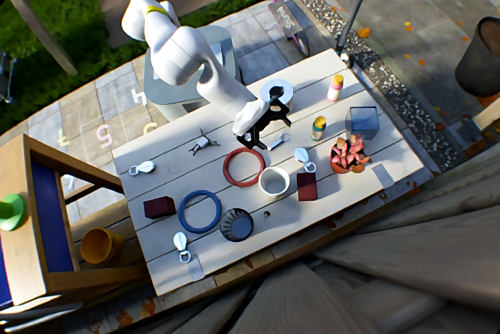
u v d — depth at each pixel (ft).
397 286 0.727
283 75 2.938
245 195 2.537
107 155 4.880
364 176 2.448
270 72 5.017
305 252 3.894
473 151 4.006
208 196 2.551
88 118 5.248
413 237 1.014
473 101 4.308
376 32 5.056
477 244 0.535
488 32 3.586
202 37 1.372
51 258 1.857
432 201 1.851
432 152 4.109
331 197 2.424
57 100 5.581
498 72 3.513
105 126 5.109
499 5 5.011
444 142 4.139
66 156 2.413
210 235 2.451
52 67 5.717
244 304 2.242
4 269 2.099
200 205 2.562
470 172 2.395
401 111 4.424
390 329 0.546
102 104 5.319
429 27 4.961
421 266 0.621
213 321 1.360
